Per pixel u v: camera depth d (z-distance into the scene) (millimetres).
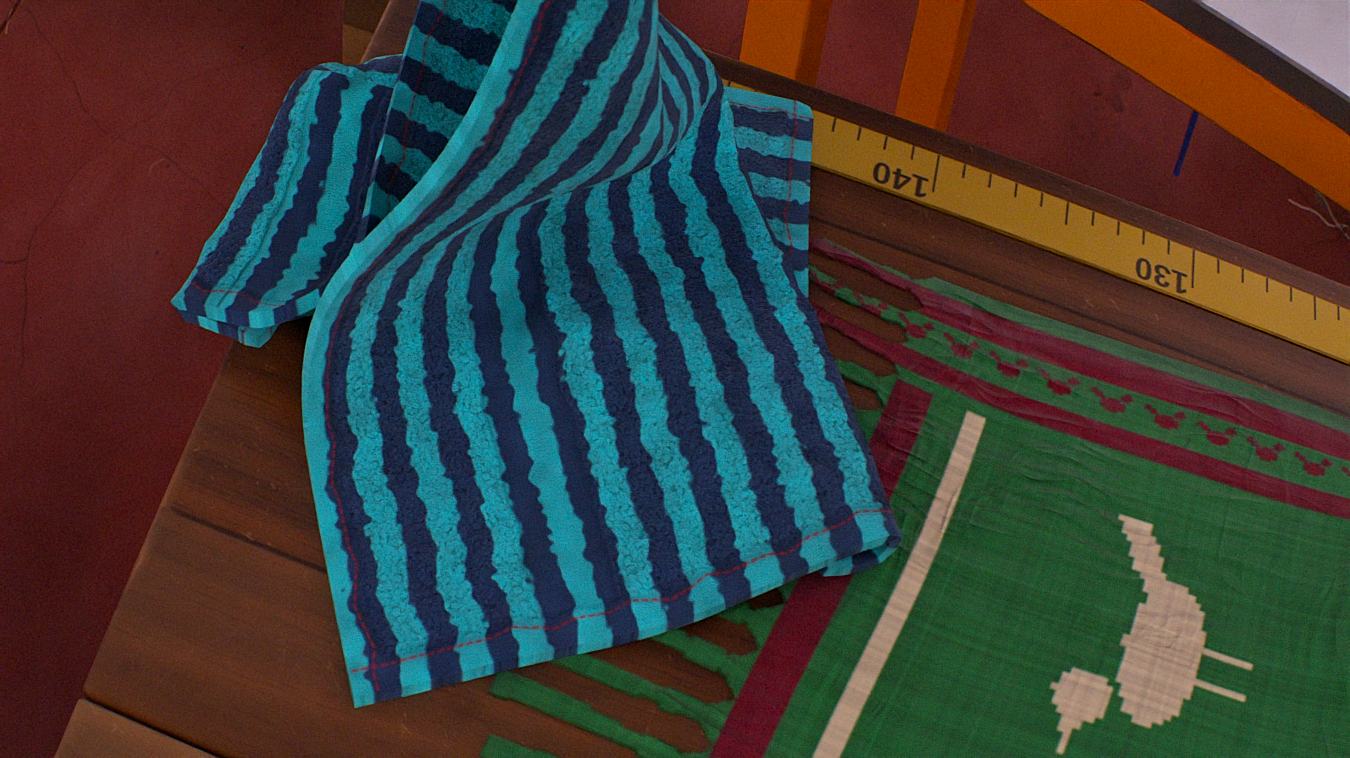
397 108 575
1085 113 1959
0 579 1438
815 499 538
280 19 1856
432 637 508
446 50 589
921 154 652
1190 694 538
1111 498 576
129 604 503
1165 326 624
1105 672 539
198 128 1753
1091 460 584
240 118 1768
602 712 508
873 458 553
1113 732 527
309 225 580
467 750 495
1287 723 534
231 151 1742
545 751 498
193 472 531
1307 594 562
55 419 1536
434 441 546
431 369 556
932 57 1421
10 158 1696
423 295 554
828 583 543
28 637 1413
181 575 511
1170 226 653
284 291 562
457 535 528
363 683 496
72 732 477
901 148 652
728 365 560
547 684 510
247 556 518
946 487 569
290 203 584
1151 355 614
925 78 1435
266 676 497
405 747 492
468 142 485
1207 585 562
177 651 497
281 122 594
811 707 518
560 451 547
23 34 1794
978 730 521
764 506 536
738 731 510
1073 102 1966
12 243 1638
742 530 533
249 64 1812
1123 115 1968
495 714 502
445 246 546
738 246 595
